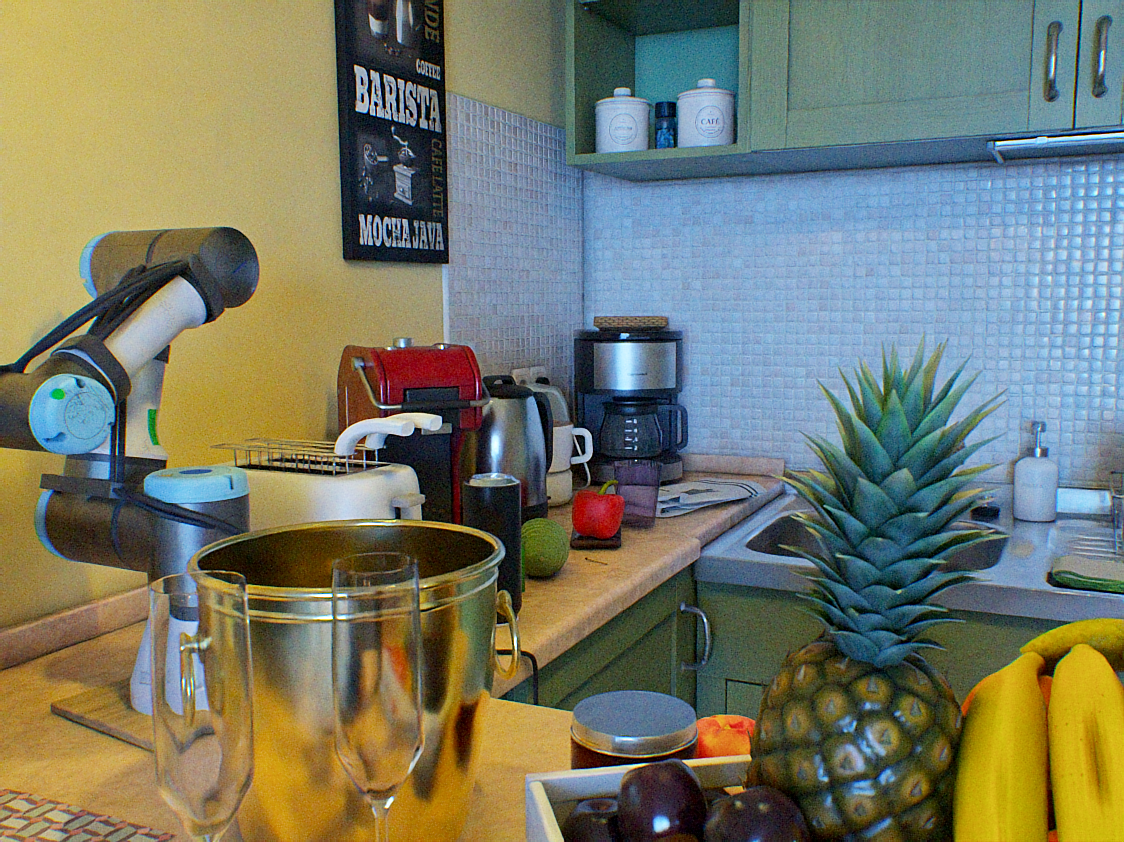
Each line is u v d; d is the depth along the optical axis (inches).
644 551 62.93
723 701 68.19
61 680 42.50
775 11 71.70
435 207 71.19
